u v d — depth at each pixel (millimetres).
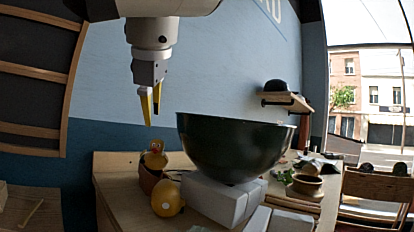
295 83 1901
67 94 389
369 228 990
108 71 502
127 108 558
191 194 376
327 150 2885
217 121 289
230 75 961
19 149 284
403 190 834
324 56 1959
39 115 344
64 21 361
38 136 332
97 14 116
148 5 135
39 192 310
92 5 104
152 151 417
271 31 1378
